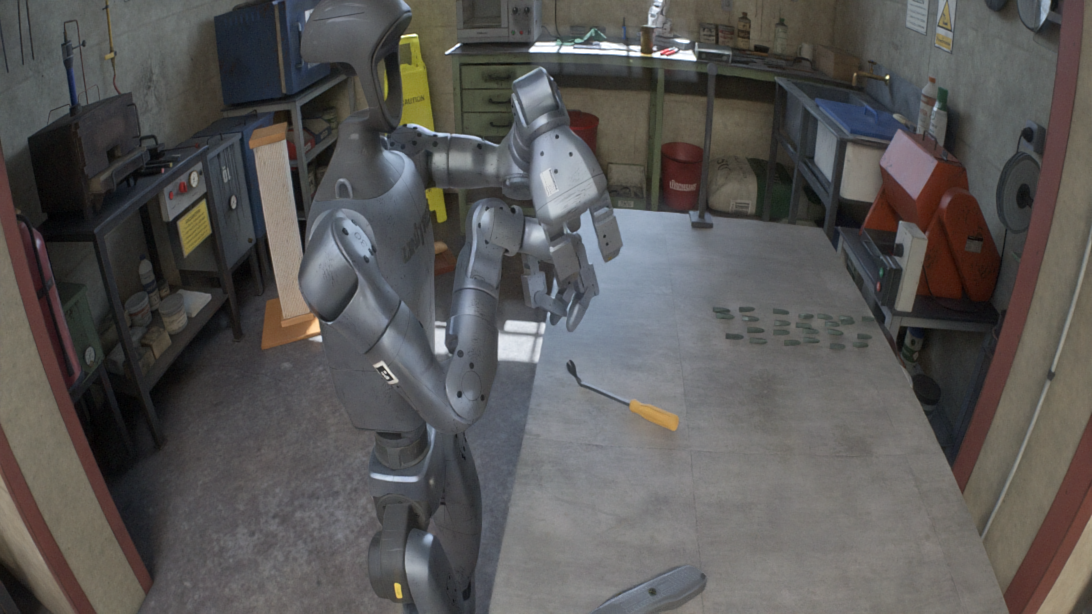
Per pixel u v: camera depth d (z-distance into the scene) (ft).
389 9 1.851
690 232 4.472
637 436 2.700
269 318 8.585
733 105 11.010
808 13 9.929
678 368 3.107
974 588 1.769
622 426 2.757
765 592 1.972
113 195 5.699
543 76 1.999
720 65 8.878
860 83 8.826
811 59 9.906
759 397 2.889
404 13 1.945
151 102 7.559
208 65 9.042
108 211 5.244
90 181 4.915
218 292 7.854
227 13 8.729
